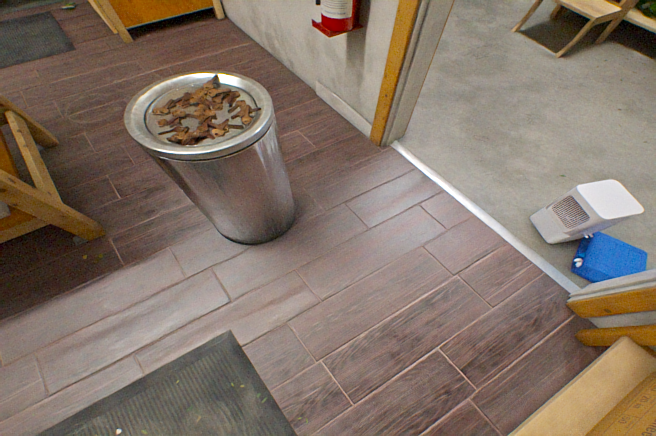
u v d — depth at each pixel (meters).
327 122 1.480
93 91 1.561
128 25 1.704
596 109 1.562
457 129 1.471
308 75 1.552
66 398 0.888
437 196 1.272
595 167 1.367
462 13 2.014
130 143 1.388
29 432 0.846
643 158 1.399
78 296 1.037
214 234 1.164
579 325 1.019
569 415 0.732
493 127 1.483
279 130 1.447
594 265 1.074
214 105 0.694
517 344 0.985
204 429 0.854
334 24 0.985
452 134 1.454
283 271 1.095
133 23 1.708
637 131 1.487
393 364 0.949
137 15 1.687
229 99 0.697
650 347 0.899
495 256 1.140
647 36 1.916
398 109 1.194
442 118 1.508
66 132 1.415
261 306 1.031
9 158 1.026
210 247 1.137
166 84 0.713
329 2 0.927
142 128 0.646
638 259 1.095
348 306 1.037
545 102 1.582
